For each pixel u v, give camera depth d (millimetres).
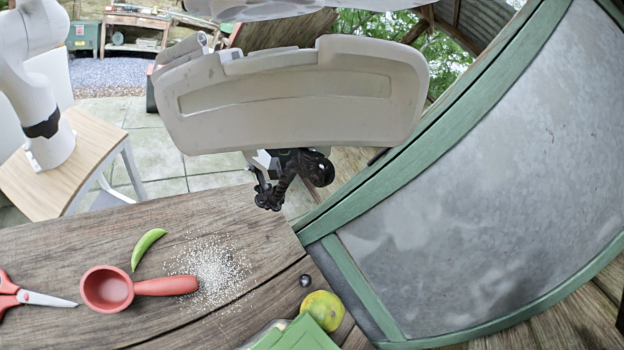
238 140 100
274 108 84
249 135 98
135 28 768
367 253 280
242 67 55
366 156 1374
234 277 193
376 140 102
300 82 75
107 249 83
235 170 1353
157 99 66
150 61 1312
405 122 88
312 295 212
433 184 192
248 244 243
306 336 121
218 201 255
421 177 204
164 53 52
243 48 1097
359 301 301
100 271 55
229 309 156
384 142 103
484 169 135
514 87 74
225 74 65
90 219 76
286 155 1517
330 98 80
